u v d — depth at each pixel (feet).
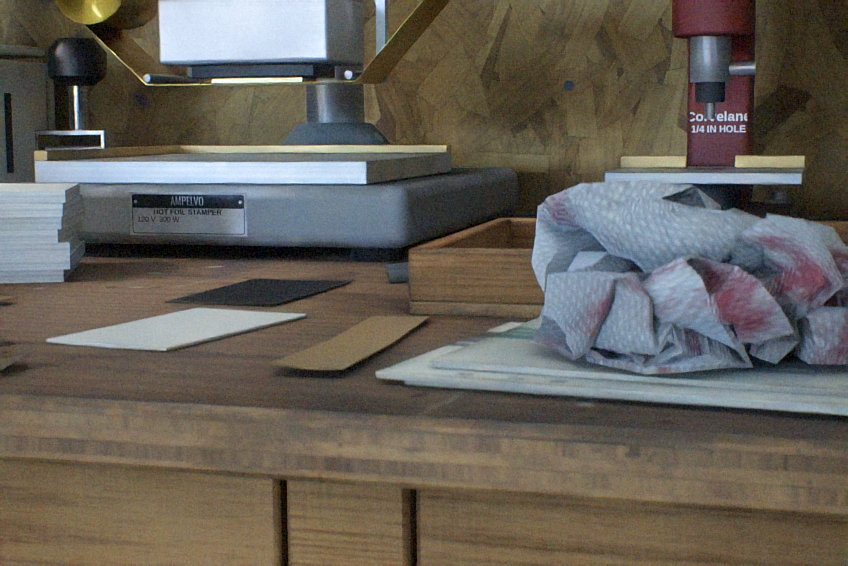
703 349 1.219
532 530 1.331
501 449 1.125
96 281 2.171
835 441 1.055
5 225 2.144
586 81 3.386
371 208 2.390
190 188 2.487
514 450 1.122
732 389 1.194
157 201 2.495
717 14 2.609
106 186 2.536
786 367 1.266
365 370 1.368
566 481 1.112
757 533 1.270
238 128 3.661
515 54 3.429
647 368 1.217
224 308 1.839
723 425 1.109
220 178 2.495
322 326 1.668
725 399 1.156
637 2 3.332
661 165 2.777
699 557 1.287
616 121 3.375
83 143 3.796
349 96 3.189
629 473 1.098
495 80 3.450
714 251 1.248
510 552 1.340
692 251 1.248
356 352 1.438
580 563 1.321
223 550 1.428
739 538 1.275
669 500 1.091
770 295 1.189
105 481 1.460
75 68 3.310
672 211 1.255
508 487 1.127
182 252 2.655
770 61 3.258
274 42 2.683
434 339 1.561
